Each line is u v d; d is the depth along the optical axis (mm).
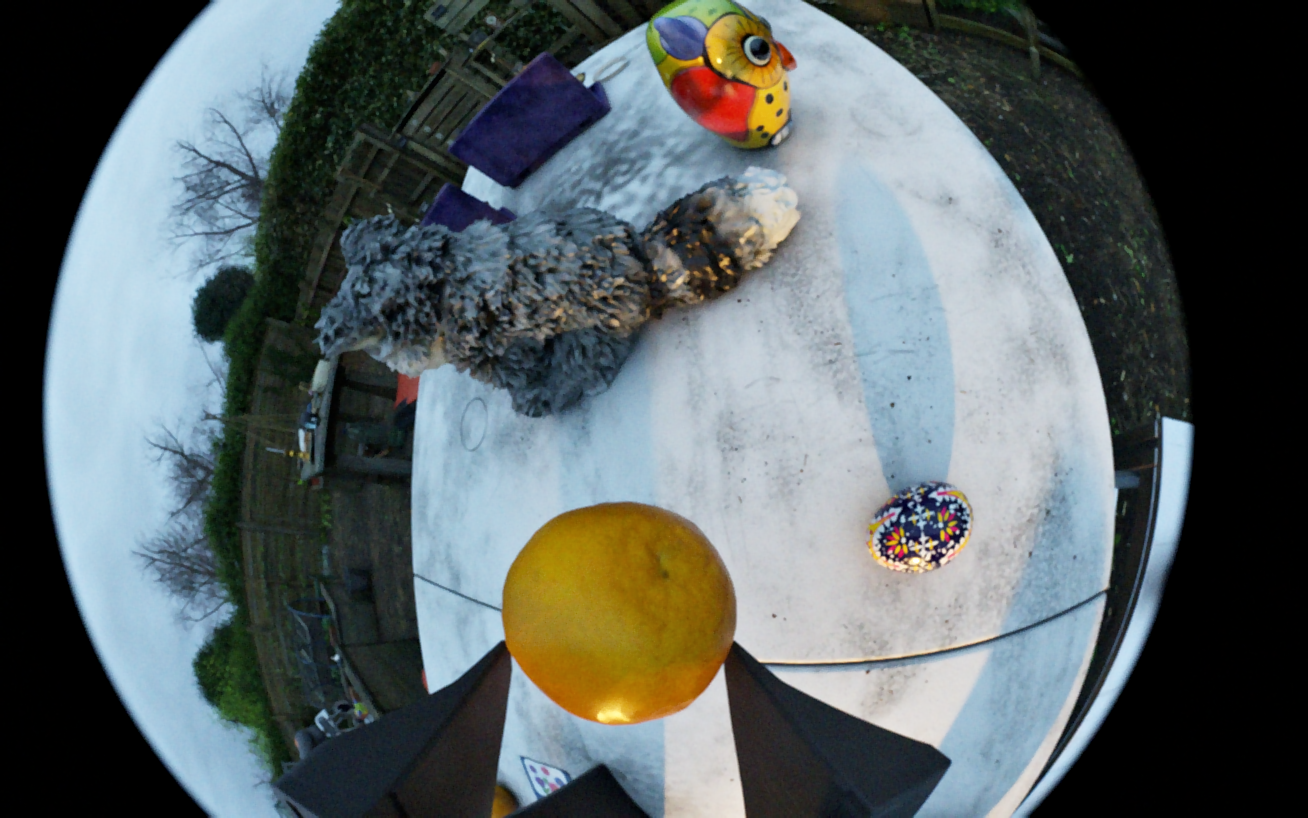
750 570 192
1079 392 76
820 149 200
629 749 204
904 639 125
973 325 130
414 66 2410
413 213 3354
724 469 215
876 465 160
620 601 72
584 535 86
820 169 199
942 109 128
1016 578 89
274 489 4262
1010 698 59
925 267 151
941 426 139
